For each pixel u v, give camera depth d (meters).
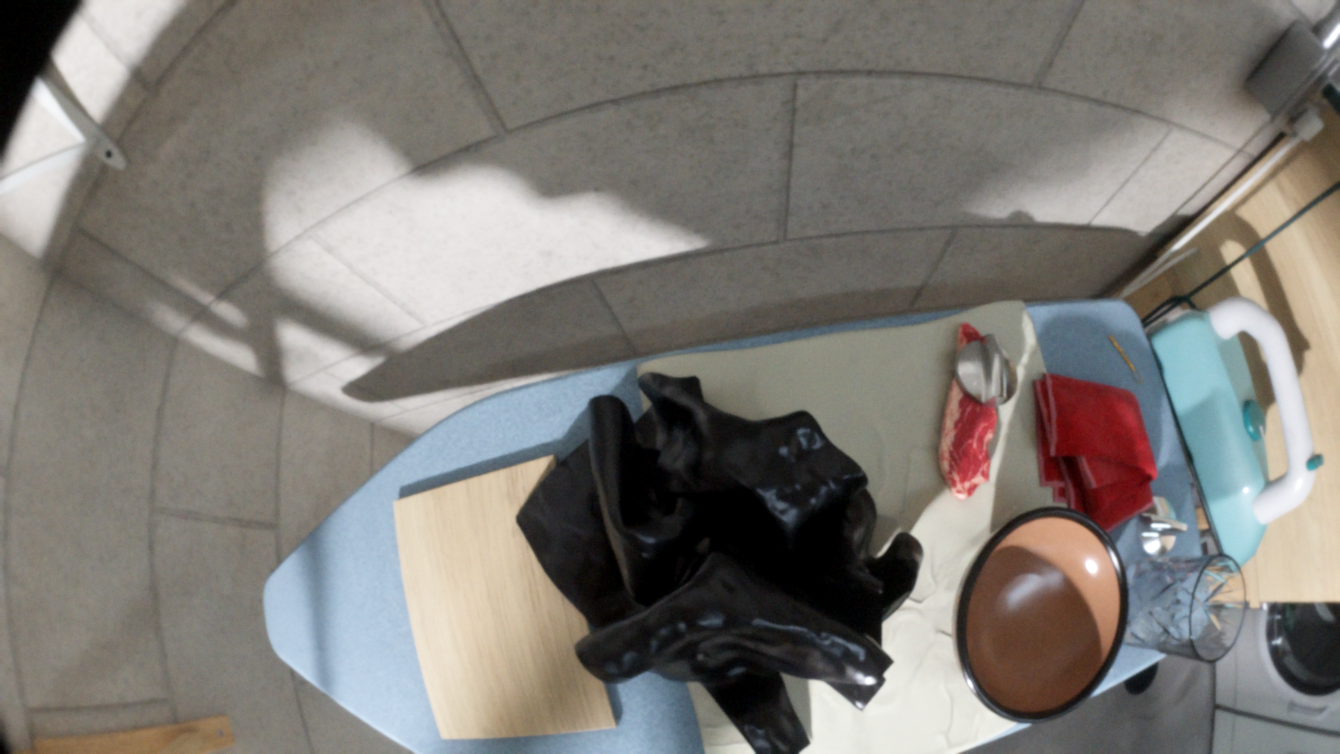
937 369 0.353
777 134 0.307
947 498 0.331
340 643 0.301
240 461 0.336
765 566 0.259
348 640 0.303
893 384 0.350
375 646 0.303
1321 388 0.267
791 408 0.346
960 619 0.252
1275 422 0.347
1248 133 0.242
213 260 0.193
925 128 0.311
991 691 0.253
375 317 0.383
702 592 0.219
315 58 0.118
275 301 0.285
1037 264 0.555
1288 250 0.271
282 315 0.308
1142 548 0.321
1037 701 0.253
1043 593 0.292
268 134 0.141
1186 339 0.326
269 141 0.146
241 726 0.233
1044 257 0.537
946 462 0.325
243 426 0.345
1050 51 0.220
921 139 0.324
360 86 0.156
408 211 0.275
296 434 0.445
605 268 0.435
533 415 0.346
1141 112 0.263
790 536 0.255
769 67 0.244
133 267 0.122
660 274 0.468
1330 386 0.252
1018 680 0.270
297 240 0.239
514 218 0.329
